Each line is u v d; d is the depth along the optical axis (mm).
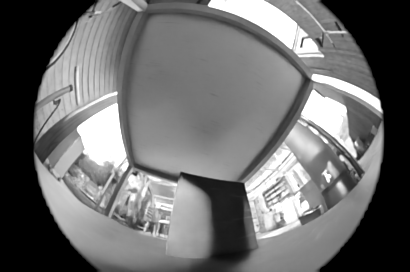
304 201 1789
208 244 139
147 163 630
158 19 175
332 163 356
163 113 427
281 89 353
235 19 175
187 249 116
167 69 320
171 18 184
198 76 344
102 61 612
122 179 487
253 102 399
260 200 3701
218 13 162
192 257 100
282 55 261
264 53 273
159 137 502
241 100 397
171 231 145
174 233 144
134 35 185
